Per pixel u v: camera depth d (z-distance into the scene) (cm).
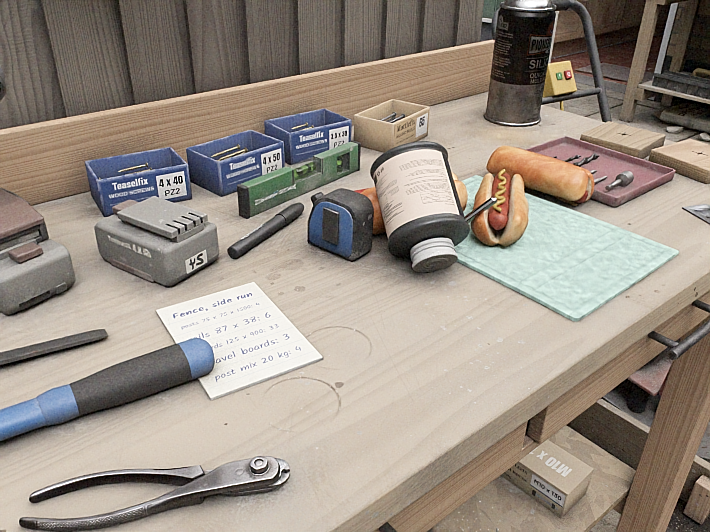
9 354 56.2
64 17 81.5
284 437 49.7
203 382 54.6
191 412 51.9
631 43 613.6
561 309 64.6
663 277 71.1
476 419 51.7
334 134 100.2
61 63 83.3
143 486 45.5
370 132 102.9
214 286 68.1
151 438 49.4
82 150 85.6
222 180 86.6
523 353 59.1
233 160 86.7
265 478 44.2
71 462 47.2
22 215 64.1
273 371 56.0
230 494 44.4
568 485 120.9
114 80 89.1
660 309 67.1
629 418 159.8
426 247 67.4
